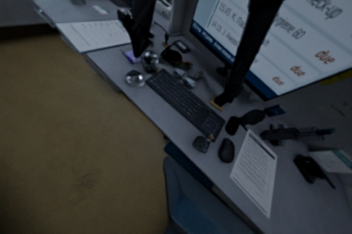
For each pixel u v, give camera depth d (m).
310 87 0.403
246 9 0.247
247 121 0.340
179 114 0.349
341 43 0.183
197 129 0.345
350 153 0.457
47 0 0.388
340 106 0.381
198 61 0.540
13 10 0.835
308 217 0.331
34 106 0.773
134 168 0.801
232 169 0.319
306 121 0.492
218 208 0.191
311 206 0.354
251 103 0.524
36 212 0.565
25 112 0.740
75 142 0.755
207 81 0.486
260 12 0.151
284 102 0.502
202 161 0.300
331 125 0.437
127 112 0.983
